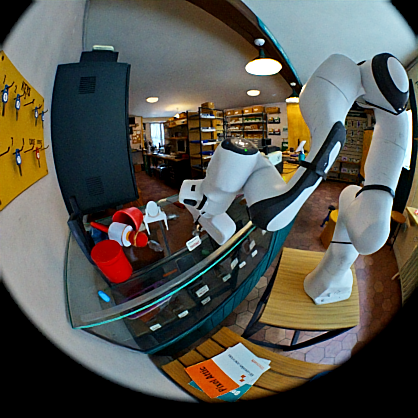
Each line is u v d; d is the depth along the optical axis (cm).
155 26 74.9
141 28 72.3
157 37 92.0
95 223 35.2
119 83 54.1
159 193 305.7
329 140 16.1
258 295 75.9
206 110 288.7
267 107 425.7
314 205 202.4
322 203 202.2
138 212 46.2
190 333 30.0
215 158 25.4
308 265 37.4
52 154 34.3
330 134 16.0
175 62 152.3
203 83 246.6
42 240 12.9
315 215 173.5
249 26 69.1
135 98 282.8
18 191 8.1
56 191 33.5
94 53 41.1
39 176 19.7
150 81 203.4
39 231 13.2
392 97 6.9
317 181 18.7
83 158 47.3
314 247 113.1
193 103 420.5
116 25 56.6
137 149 535.9
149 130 642.7
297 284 30.6
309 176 18.0
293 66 148.7
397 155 9.6
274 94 304.6
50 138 32.4
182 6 56.4
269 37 80.8
